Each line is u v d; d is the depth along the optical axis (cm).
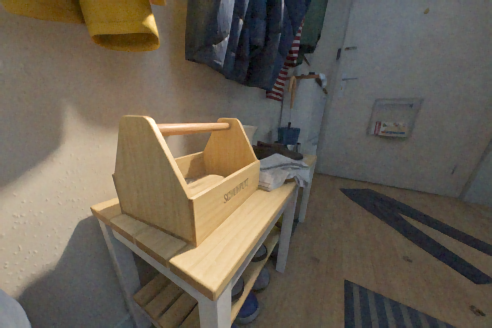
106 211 33.2
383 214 118.1
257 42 49.9
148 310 39.9
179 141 53.1
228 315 25.0
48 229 31.4
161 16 40.9
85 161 34.0
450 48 128.8
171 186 23.3
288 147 110.1
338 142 185.5
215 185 26.8
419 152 154.5
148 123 21.4
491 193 137.4
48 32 26.8
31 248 30.0
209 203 25.9
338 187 166.3
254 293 62.7
